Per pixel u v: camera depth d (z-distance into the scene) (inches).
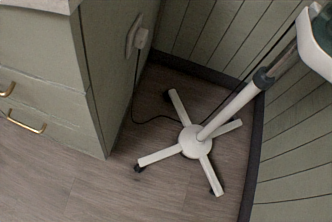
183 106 38.82
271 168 31.79
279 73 37.00
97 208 32.57
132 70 28.36
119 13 12.94
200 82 45.84
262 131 39.15
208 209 35.90
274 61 16.21
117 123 30.99
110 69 16.35
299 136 27.25
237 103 22.54
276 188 28.44
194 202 36.00
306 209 20.43
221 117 26.25
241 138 42.59
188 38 36.53
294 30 27.57
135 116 40.18
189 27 34.20
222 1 27.82
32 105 18.28
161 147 38.85
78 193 32.87
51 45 8.90
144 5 19.75
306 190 21.90
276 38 30.33
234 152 41.11
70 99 13.71
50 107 17.03
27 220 28.74
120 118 32.62
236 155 40.94
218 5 28.67
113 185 34.65
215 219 35.35
